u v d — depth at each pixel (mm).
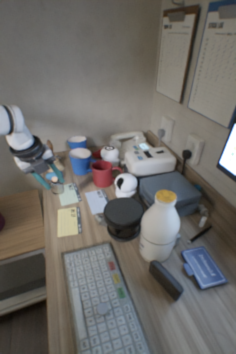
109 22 764
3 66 764
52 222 679
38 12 690
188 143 773
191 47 671
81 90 901
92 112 984
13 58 756
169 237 457
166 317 450
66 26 737
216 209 711
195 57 664
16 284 983
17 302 1005
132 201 594
